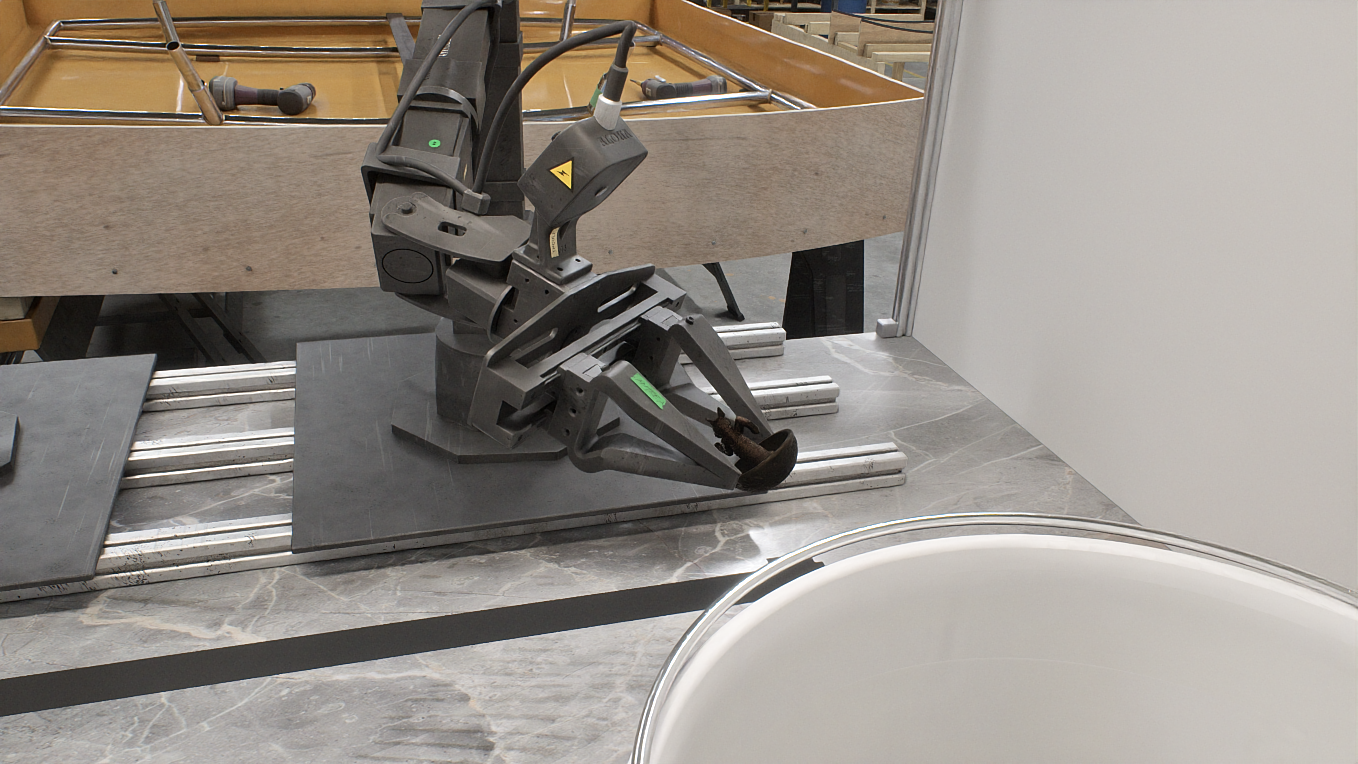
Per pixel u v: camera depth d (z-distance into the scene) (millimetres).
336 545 804
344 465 902
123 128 1668
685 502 882
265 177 1741
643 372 558
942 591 401
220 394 1058
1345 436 738
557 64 3206
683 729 316
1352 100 710
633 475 909
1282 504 794
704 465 490
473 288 535
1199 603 395
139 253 1756
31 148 1657
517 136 873
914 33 5459
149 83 2678
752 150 1986
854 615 388
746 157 1986
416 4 3485
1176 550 903
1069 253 1002
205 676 720
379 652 750
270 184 1748
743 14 8802
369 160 556
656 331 544
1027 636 416
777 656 367
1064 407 1030
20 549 778
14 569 756
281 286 1825
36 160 1665
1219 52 812
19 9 3048
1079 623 412
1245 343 813
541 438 941
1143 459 932
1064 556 400
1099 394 980
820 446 1044
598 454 496
